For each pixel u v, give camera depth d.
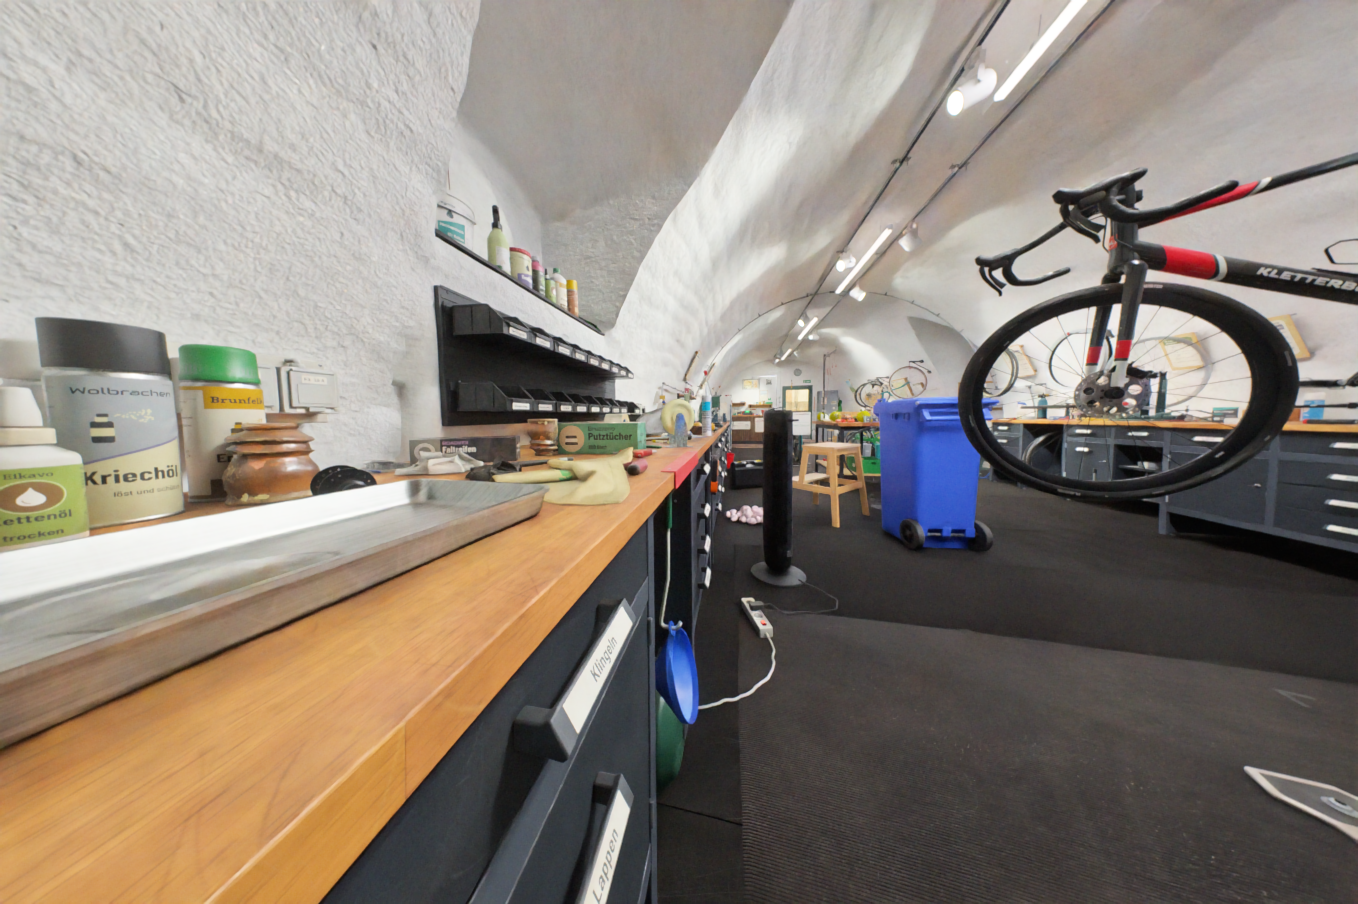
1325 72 2.000
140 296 0.535
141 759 0.117
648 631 0.570
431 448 0.785
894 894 0.703
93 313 0.506
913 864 0.746
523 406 1.013
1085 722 1.083
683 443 1.141
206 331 0.599
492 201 1.751
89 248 0.493
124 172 0.495
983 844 0.783
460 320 0.961
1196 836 0.823
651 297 2.397
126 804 0.104
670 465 0.705
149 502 0.384
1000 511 3.281
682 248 2.408
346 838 0.108
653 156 1.900
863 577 1.958
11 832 0.100
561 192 1.997
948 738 1.014
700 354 4.977
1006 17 1.976
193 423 0.457
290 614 0.180
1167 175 2.635
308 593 0.185
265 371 0.591
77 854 0.094
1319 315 2.591
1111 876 0.747
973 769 0.933
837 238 4.069
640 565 0.529
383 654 0.157
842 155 2.685
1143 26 2.012
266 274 0.641
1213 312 1.060
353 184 0.711
